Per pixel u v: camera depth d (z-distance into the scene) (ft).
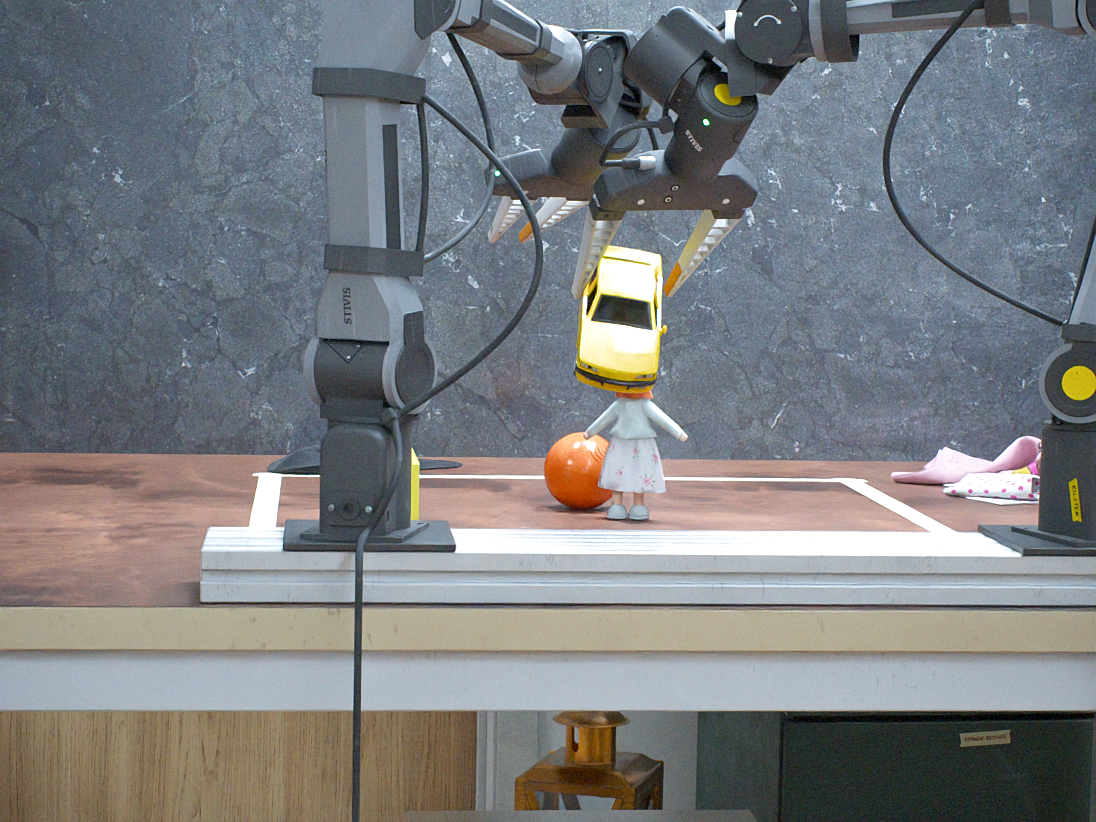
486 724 11.628
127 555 6.501
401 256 5.845
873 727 9.786
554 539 6.045
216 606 5.729
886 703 5.938
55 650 5.730
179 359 9.002
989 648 5.917
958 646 5.909
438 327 9.085
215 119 8.937
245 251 8.990
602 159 6.418
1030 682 5.969
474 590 5.821
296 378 9.050
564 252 9.105
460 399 9.117
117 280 8.954
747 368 9.212
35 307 8.934
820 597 5.905
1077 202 9.279
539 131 9.056
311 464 8.456
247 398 9.039
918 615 5.892
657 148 7.155
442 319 9.083
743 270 9.177
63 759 11.455
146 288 8.967
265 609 5.737
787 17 6.205
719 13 9.082
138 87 8.899
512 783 11.382
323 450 5.801
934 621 5.897
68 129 8.888
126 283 8.958
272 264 9.004
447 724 11.701
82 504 7.535
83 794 11.483
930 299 9.257
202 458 8.907
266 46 8.931
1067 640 5.934
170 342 8.993
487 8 6.164
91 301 8.952
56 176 8.899
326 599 5.788
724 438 9.228
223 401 9.031
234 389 9.031
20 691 5.730
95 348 8.968
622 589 5.856
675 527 7.286
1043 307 9.303
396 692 5.818
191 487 8.026
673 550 5.891
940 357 9.281
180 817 11.558
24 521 7.123
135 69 8.893
